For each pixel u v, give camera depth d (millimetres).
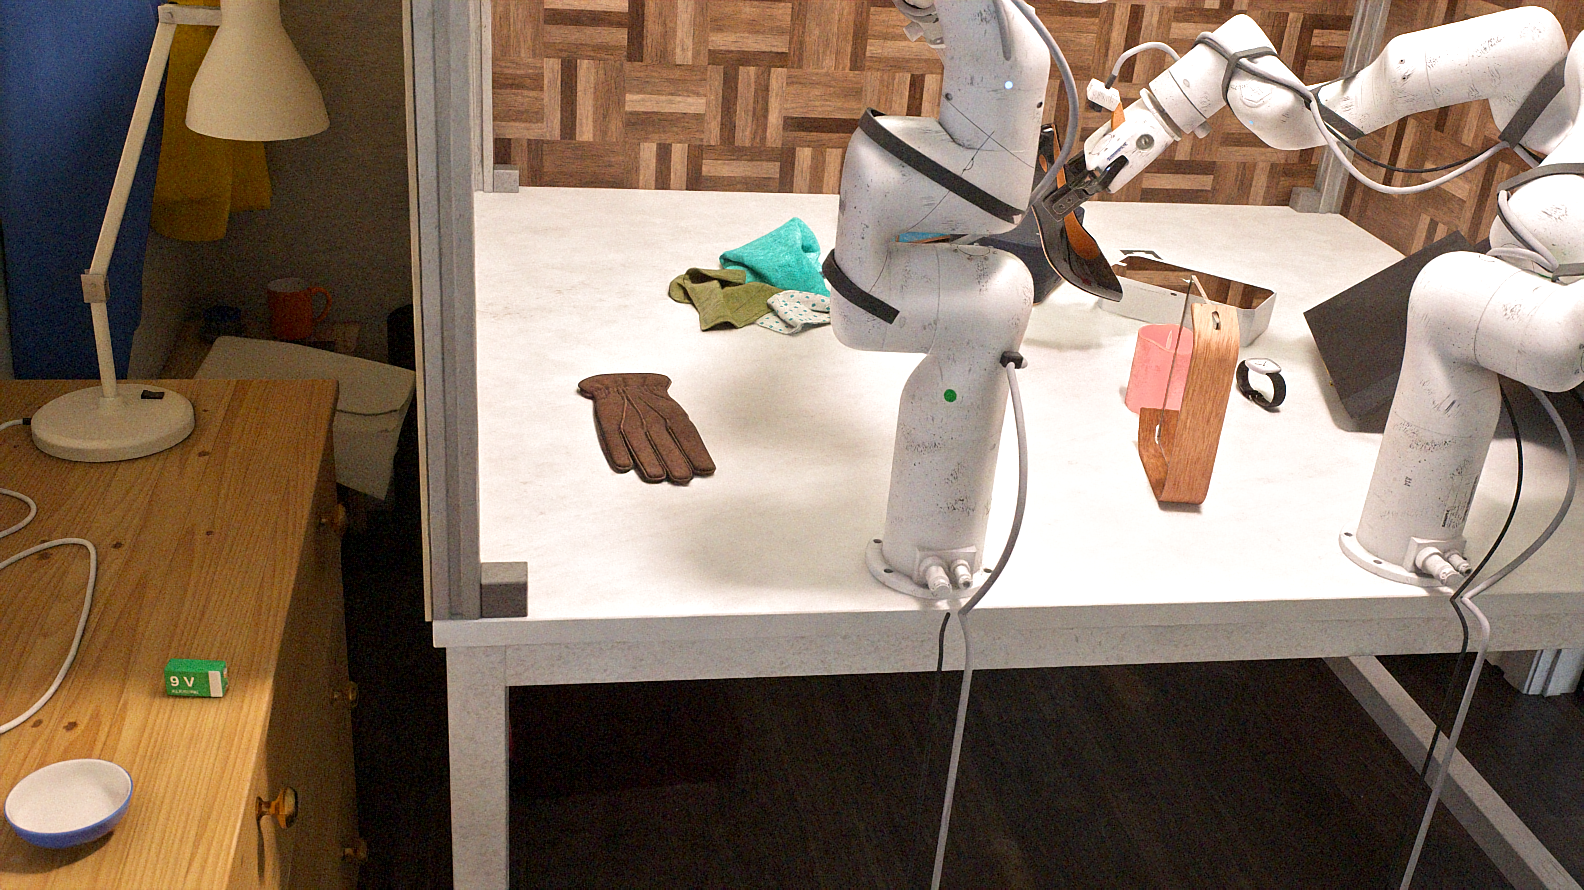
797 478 1568
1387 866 2390
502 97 2344
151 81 1500
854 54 2409
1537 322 1313
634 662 1342
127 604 1357
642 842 2304
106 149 1761
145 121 1516
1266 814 2484
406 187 2875
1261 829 2448
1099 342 1990
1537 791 2598
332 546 1828
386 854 2237
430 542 1243
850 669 1387
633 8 2318
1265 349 2015
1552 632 1516
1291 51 2534
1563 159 1403
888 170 1209
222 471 1594
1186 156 2587
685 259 2157
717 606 1333
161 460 1605
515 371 1757
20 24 1667
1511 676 2895
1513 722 2781
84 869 1058
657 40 2346
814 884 2251
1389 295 1919
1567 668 2841
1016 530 1239
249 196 2585
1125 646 1430
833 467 1598
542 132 2379
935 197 1220
